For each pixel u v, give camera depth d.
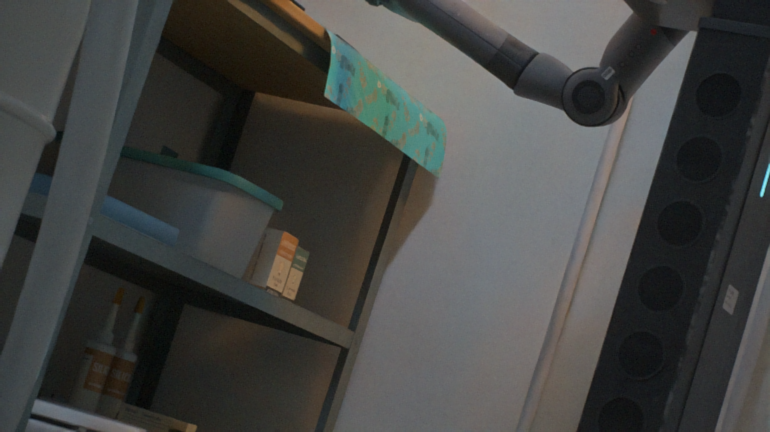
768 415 2.969
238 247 3.223
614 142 3.126
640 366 2.286
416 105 3.190
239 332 3.413
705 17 2.369
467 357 3.212
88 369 3.115
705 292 2.284
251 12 2.748
